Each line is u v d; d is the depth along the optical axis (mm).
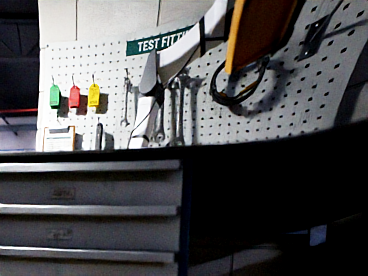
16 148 5981
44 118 1337
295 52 1157
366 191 785
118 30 1320
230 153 574
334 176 684
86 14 1353
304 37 1157
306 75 1142
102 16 1338
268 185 724
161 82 913
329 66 1134
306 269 1030
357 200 843
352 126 519
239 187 744
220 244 1167
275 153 572
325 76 1132
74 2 1366
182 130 1161
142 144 889
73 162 635
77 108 1309
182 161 552
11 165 624
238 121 1170
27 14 4064
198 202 878
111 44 1323
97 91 1252
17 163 661
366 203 871
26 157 644
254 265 1136
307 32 1154
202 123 1196
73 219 620
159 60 871
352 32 1155
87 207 584
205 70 1211
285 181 699
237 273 1146
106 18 1334
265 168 633
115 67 1288
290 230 1045
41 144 1330
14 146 5993
